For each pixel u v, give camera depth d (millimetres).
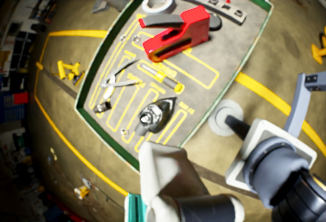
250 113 1016
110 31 353
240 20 242
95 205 2084
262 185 132
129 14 353
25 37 1983
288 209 57
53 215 3272
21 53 2252
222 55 309
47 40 1995
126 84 375
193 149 1238
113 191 1748
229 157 1136
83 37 1479
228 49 300
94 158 1731
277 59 817
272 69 863
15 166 3151
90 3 1363
